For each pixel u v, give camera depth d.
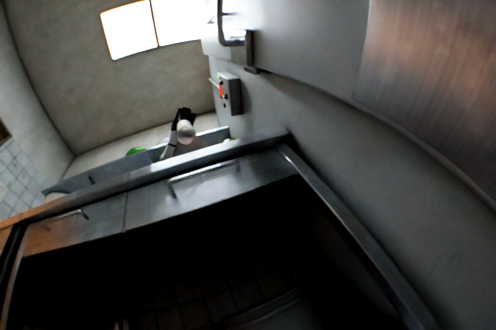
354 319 0.375
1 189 0.451
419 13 0.067
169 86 1.831
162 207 0.335
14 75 0.544
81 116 1.448
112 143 1.841
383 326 0.219
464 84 0.061
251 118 0.799
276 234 0.686
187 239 0.414
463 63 0.055
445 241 0.135
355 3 0.118
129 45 1.265
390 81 0.129
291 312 0.242
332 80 0.208
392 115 0.142
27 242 0.195
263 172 0.412
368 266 0.238
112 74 1.389
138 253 0.368
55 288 0.396
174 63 1.673
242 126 0.988
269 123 0.629
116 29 1.079
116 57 1.272
